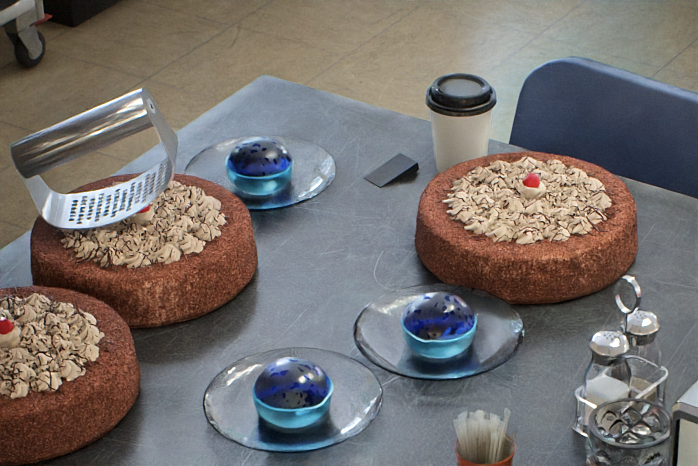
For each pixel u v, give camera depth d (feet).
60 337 6.726
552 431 6.674
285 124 8.355
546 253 7.187
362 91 13.814
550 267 7.188
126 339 6.769
